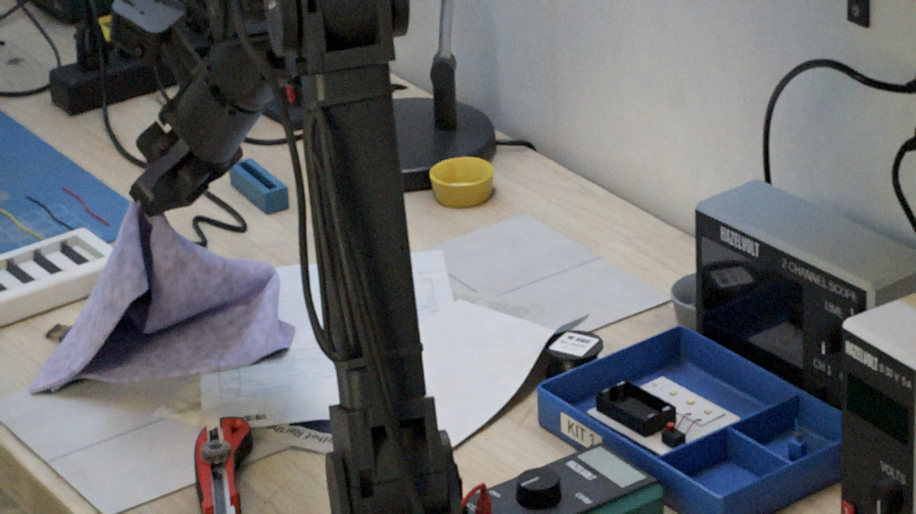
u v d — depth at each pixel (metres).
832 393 2.093
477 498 1.975
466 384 2.197
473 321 2.293
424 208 2.506
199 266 2.227
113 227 2.497
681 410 2.129
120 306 2.181
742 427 2.075
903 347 1.857
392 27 1.810
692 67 2.399
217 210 2.524
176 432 2.154
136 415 2.181
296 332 2.290
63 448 2.140
